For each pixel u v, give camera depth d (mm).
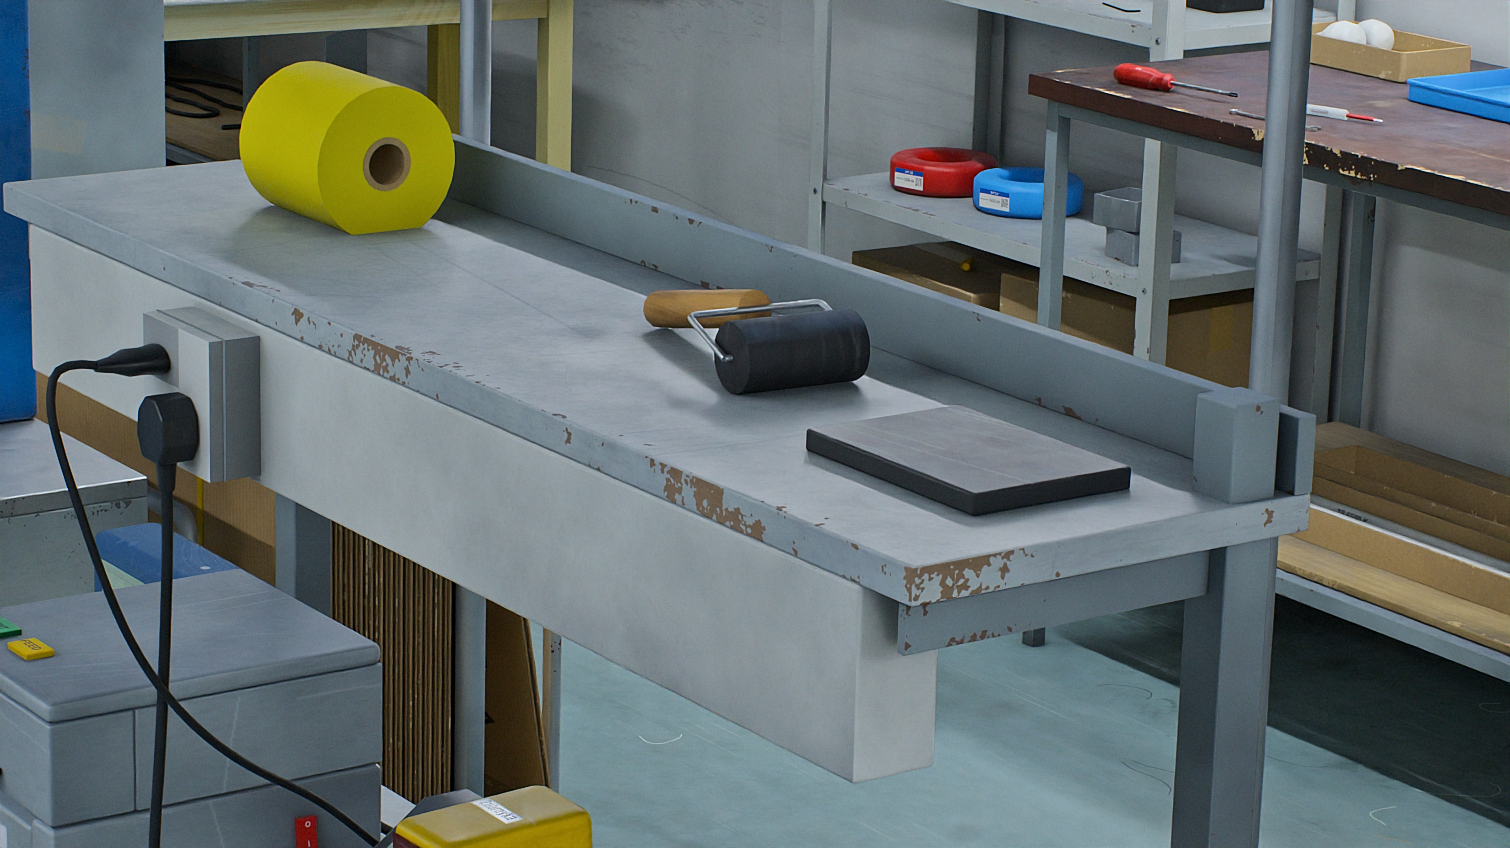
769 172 7244
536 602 2055
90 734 2416
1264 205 2955
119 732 2428
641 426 1999
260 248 2384
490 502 2081
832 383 2097
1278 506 1900
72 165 5022
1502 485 5621
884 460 1907
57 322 2513
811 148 6436
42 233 2515
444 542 2128
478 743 4104
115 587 3145
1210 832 1933
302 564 2720
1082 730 5311
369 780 2546
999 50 6593
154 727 2442
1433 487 5508
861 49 6957
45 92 4976
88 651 2495
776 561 1862
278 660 2489
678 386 2082
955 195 6332
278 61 8796
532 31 7875
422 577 4044
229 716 2472
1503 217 4766
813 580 1839
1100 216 5923
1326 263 5962
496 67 8010
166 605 2317
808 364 2067
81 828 2428
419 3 6972
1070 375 2037
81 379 2494
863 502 1873
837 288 2200
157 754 2346
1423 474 5521
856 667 1820
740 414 2028
